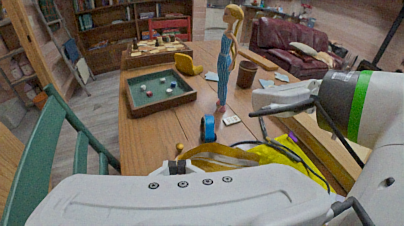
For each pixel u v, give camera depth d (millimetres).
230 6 255
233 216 69
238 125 404
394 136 68
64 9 1461
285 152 324
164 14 2068
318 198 59
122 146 335
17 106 1245
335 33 3205
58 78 1412
